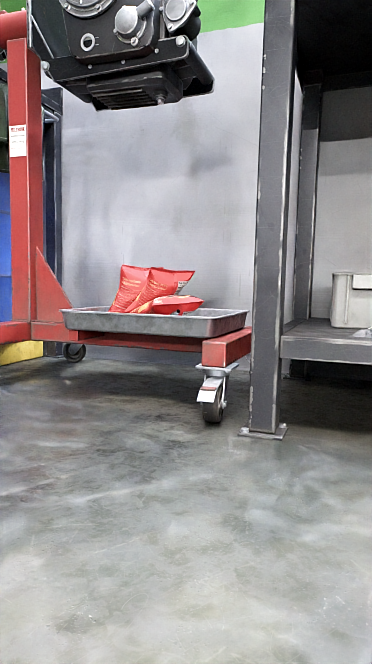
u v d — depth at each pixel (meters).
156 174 1.551
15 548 0.480
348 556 0.480
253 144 1.441
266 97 0.801
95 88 1.101
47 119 1.542
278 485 0.644
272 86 0.796
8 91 1.218
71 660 0.341
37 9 1.123
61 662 0.340
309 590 0.425
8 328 1.182
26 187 1.226
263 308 0.833
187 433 0.857
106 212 1.622
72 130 1.637
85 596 0.409
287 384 1.307
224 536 0.511
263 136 0.808
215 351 0.919
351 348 0.808
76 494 0.602
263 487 0.636
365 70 1.302
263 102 0.803
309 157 1.321
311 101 1.307
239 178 1.463
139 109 1.551
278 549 0.489
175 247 1.551
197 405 1.056
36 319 1.283
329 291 1.405
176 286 1.187
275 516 0.558
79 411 0.985
